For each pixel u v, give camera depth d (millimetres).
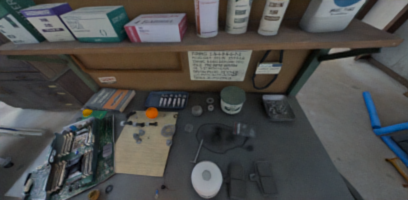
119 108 657
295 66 562
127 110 676
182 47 348
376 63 2112
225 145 516
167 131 571
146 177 458
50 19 374
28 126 1761
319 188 404
